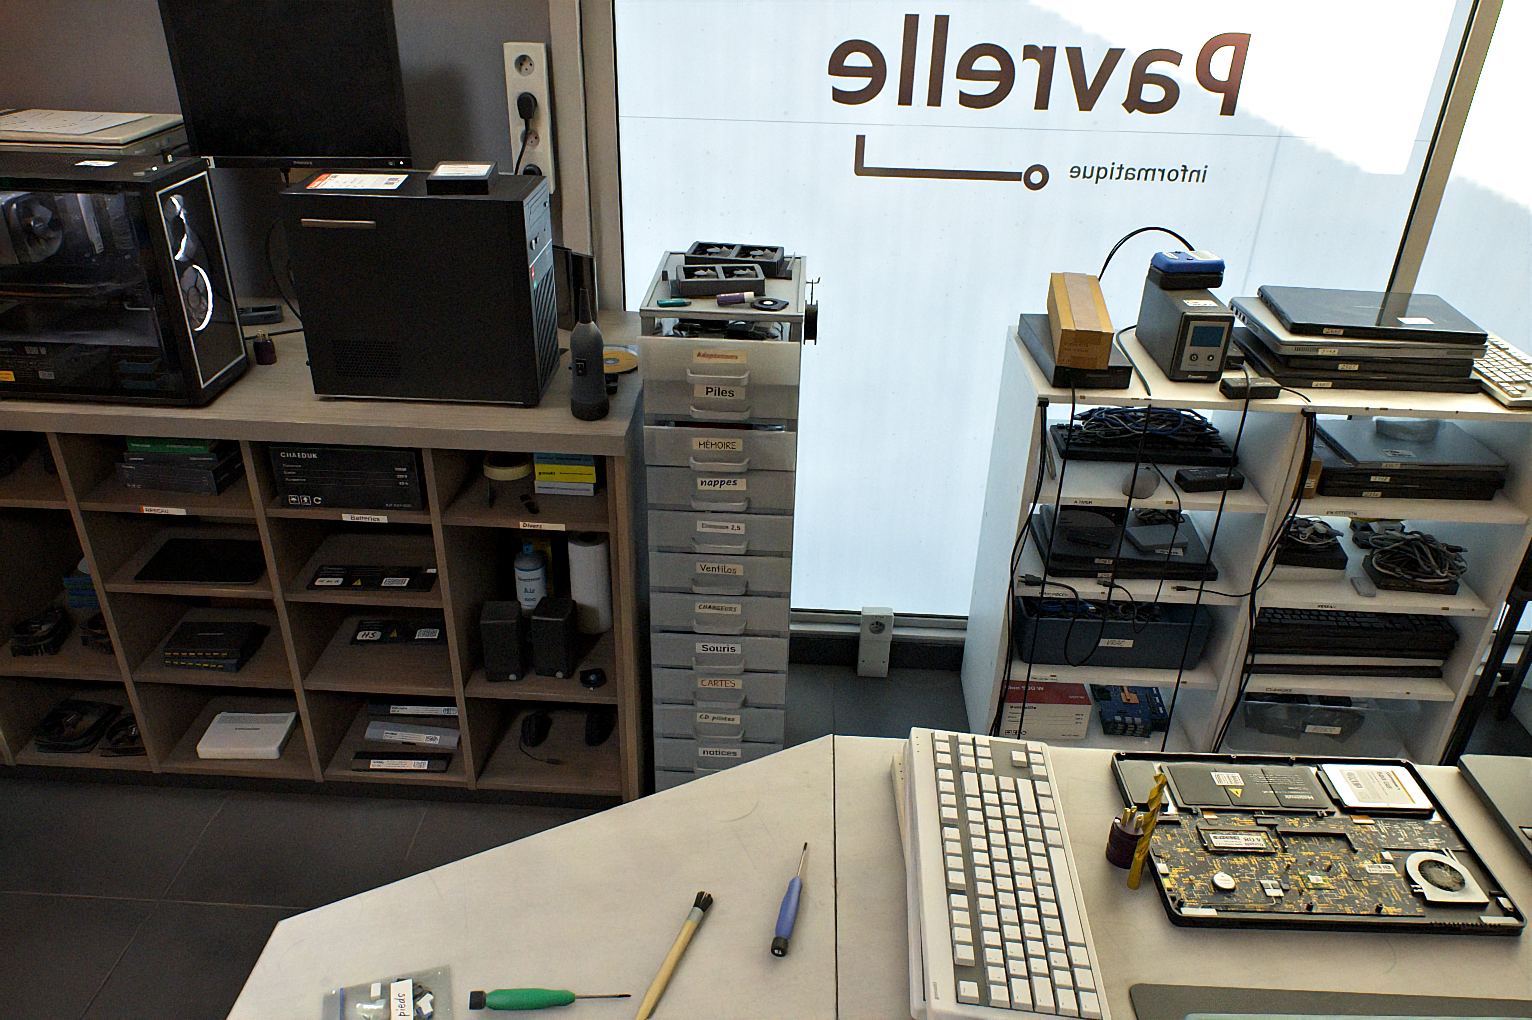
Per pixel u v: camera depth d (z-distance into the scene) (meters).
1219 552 2.457
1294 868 1.148
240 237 2.484
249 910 2.208
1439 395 2.156
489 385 2.011
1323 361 2.164
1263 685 2.425
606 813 1.213
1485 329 2.529
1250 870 1.144
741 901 1.111
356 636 2.431
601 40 2.267
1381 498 2.251
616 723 2.591
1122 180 2.364
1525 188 2.378
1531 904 1.130
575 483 2.167
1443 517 2.207
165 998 2.030
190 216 1.980
